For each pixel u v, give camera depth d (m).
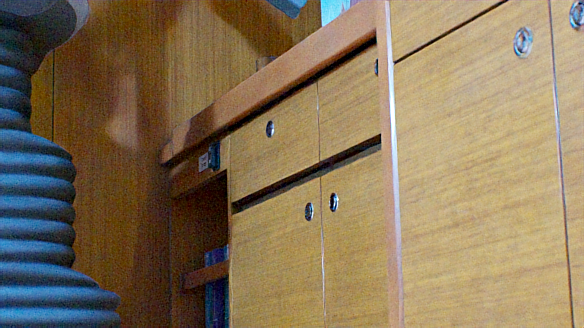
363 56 1.849
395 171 1.423
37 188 1.958
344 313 1.857
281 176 2.106
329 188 1.930
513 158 1.205
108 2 2.698
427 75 1.368
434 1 1.364
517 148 1.200
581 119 1.110
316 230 1.965
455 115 1.309
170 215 2.640
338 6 2.285
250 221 2.222
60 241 1.986
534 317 1.158
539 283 1.154
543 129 1.162
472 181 1.271
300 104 2.051
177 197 2.630
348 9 1.860
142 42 2.711
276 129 2.138
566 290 1.116
